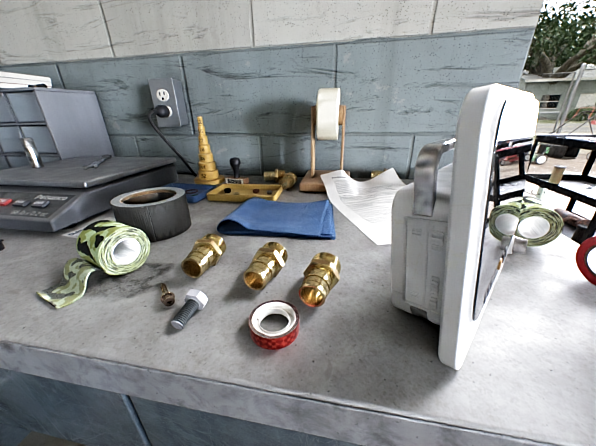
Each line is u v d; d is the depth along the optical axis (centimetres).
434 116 59.9
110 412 25.2
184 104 69.5
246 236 37.4
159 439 25.6
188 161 76.9
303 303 24.1
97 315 23.2
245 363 18.4
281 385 16.9
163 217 35.8
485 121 11.6
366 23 55.3
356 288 25.9
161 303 24.5
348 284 26.6
